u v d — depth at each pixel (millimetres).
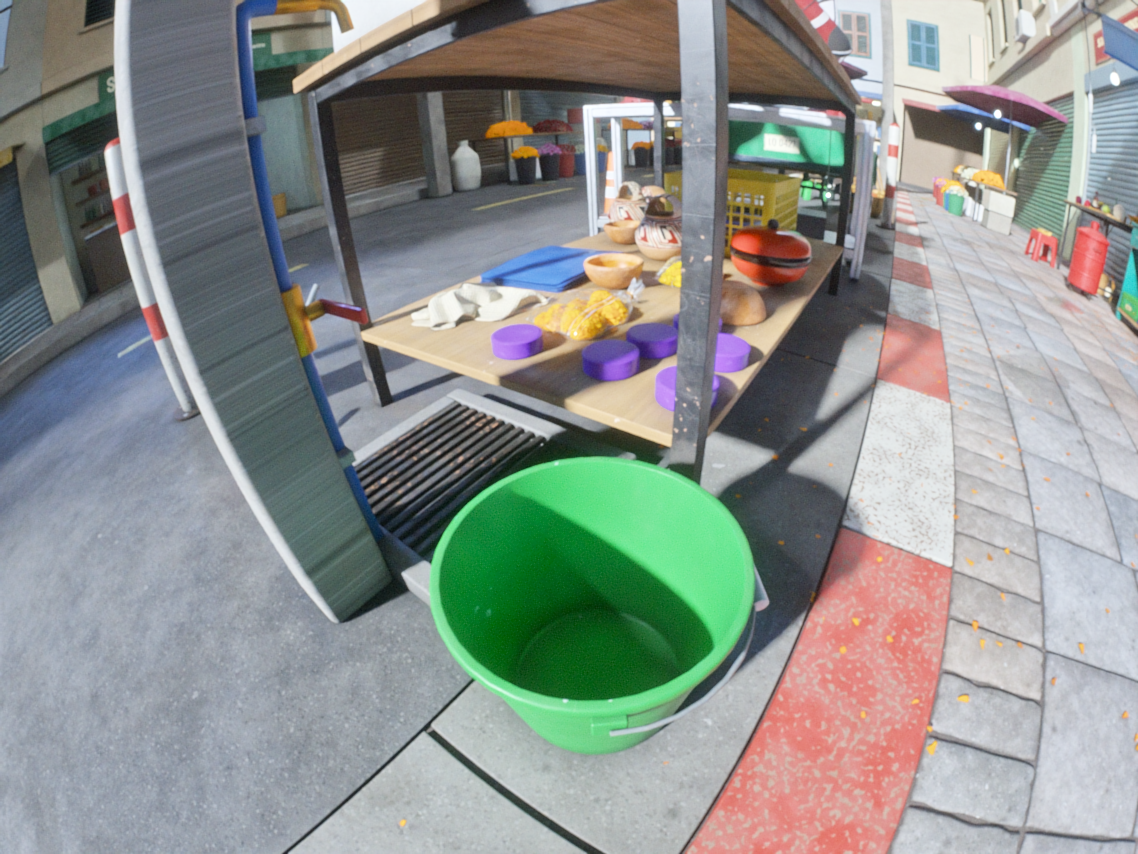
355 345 1414
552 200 3855
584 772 427
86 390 1462
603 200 3694
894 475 780
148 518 759
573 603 595
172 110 234
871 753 391
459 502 741
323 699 490
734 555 399
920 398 996
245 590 628
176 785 334
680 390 547
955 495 727
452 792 405
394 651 559
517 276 1121
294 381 446
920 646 492
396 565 631
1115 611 408
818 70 657
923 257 2301
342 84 606
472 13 419
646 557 537
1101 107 1913
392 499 751
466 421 933
